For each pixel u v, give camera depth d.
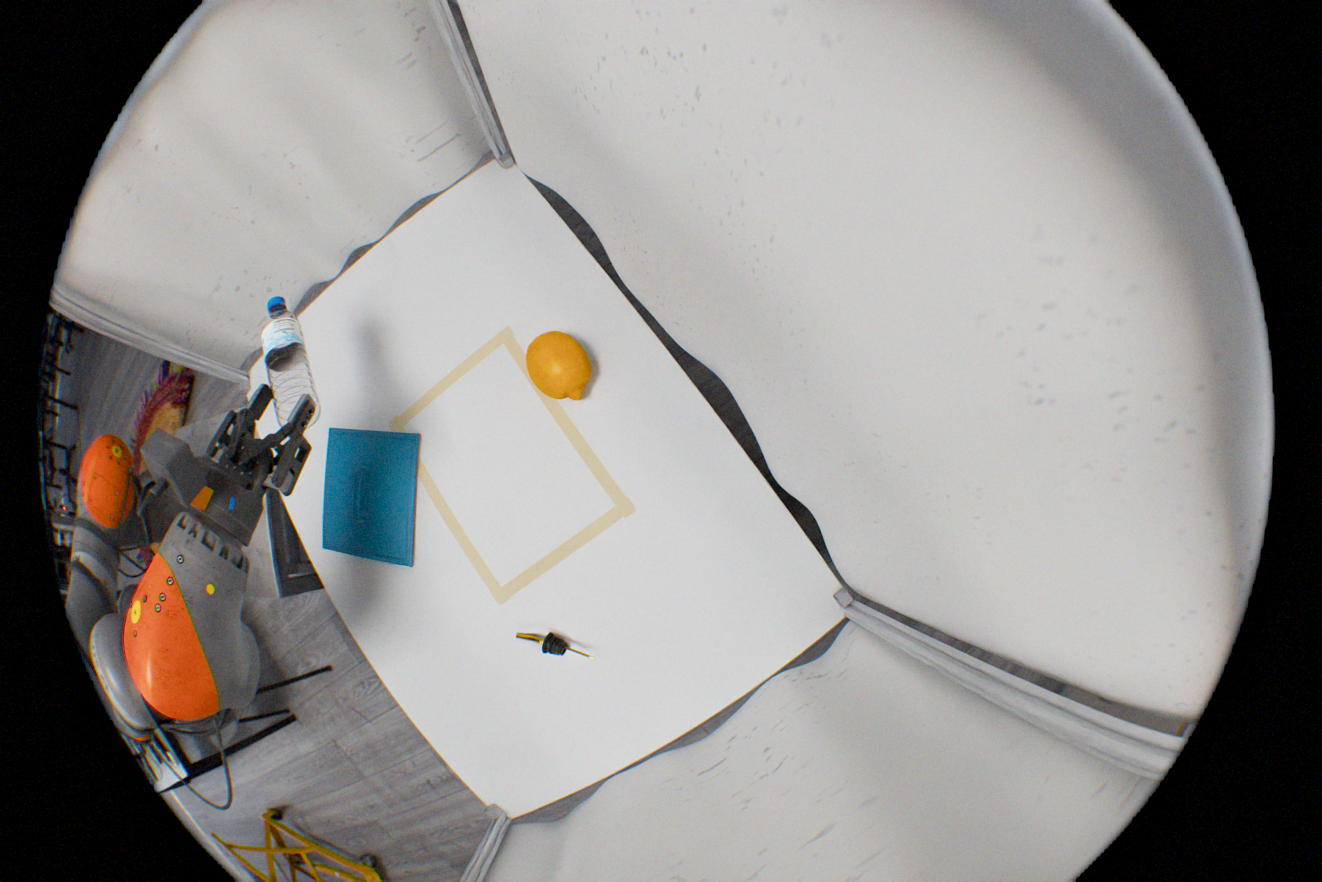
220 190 0.342
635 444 0.602
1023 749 0.187
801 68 0.144
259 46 0.227
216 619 0.240
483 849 0.412
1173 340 0.067
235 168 0.342
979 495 0.231
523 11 0.273
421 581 0.574
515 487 0.594
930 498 0.290
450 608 0.569
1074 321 0.104
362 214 0.582
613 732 0.544
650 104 0.247
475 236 0.649
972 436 0.197
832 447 0.370
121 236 0.225
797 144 0.185
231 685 0.235
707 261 0.366
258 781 1.120
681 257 0.398
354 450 0.593
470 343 0.623
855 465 0.353
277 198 0.441
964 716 0.267
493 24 0.345
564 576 0.577
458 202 0.660
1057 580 0.175
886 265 0.183
